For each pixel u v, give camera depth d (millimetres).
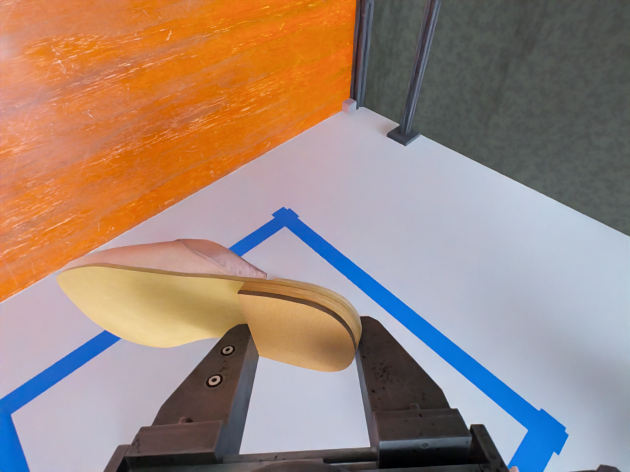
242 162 735
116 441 411
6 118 411
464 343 479
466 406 428
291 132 791
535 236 600
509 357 466
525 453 394
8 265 513
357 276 554
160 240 612
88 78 446
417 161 740
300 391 443
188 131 597
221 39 543
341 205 659
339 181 704
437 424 121
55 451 406
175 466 121
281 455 126
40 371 467
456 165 729
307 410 428
